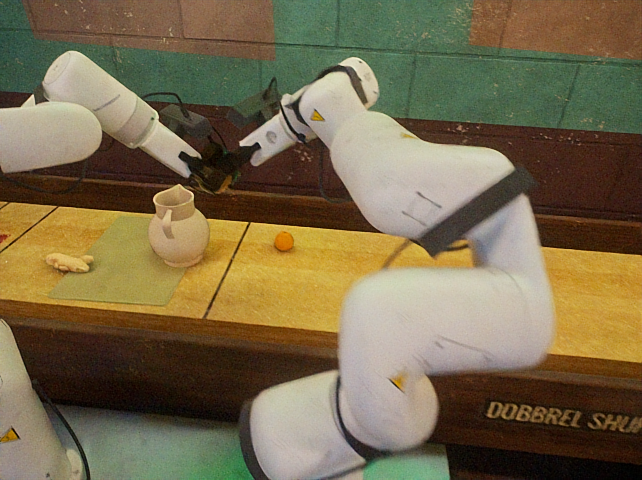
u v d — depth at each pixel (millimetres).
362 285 330
